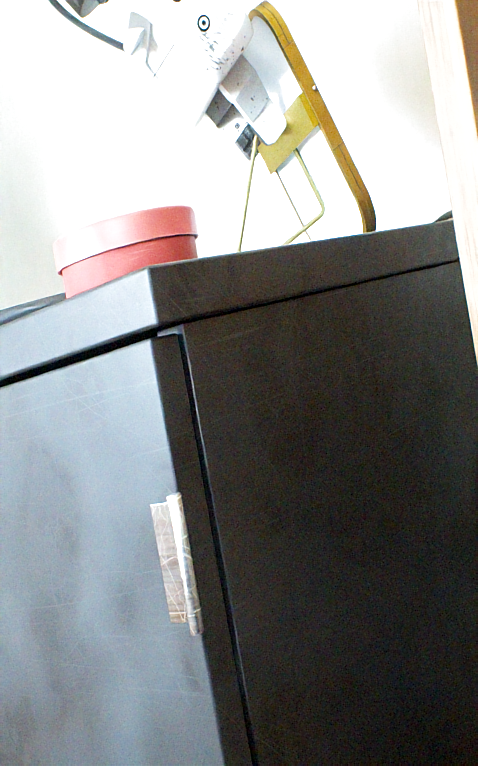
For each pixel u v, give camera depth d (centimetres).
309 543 46.2
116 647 44.4
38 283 113.5
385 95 77.7
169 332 41.8
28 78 109.4
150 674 42.9
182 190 95.0
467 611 57.0
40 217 111.5
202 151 92.4
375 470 51.2
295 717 43.9
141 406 40.8
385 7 76.6
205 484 41.5
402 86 76.5
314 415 47.6
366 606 49.2
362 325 51.9
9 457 48.4
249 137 68.3
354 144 80.4
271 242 88.0
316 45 81.6
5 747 52.6
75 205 106.8
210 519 41.6
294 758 43.5
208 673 40.3
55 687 48.4
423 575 53.7
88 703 46.6
